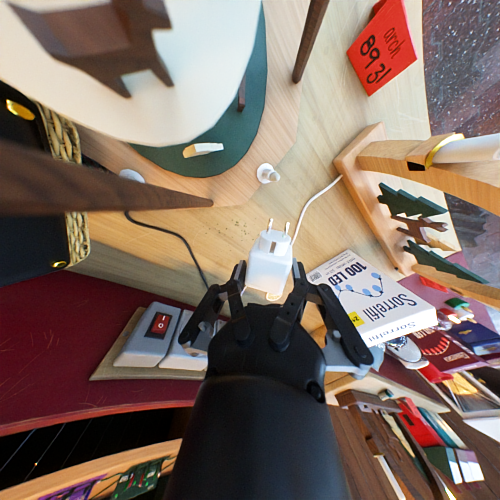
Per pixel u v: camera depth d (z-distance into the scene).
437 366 0.533
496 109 1.074
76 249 0.166
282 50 0.146
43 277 0.252
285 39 0.144
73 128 0.124
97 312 0.257
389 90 0.210
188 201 0.093
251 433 0.057
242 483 0.051
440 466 0.564
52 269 0.157
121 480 0.928
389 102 0.216
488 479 1.269
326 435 0.065
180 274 0.320
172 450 0.960
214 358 0.099
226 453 0.055
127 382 0.228
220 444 0.057
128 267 0.290
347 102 0.207
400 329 0.252
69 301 0.248
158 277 0.315
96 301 0.266
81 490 0.859
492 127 1.126
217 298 0.154
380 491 1.491
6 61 0.059
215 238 0.285
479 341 0.628
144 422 1.294
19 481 0.991
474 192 0.155
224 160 0.173
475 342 0.697
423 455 0.520
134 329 0.247
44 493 0.745
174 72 0.062
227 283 0.155
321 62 0.184
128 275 0.300
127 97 0.063
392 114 0.224
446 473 0.557
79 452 1.097
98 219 0.237
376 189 0.256
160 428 1.326
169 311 0.280
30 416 0.182
